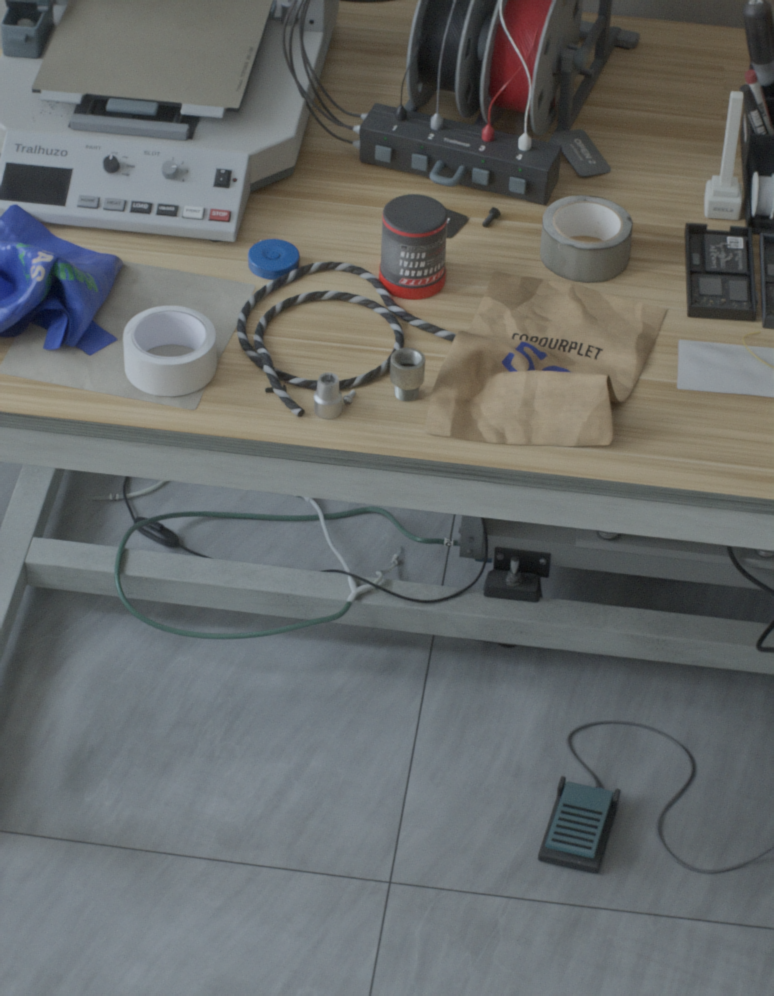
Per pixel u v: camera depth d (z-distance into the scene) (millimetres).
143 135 3114
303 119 3184
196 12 3262
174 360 2853
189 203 3076
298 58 3247
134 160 3102
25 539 3656
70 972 3232
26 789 3448
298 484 2880
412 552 3791
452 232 3106
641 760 3509
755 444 2846
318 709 3565
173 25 3239
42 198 3085
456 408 2869
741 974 3251
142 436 2854
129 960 3248
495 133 3163
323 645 3652
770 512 2797
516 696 3590
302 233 3101
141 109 3110
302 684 3598
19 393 2881
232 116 3152
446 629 3596
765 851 3368
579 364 2935
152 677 3601
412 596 3593
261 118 3151
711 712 3575
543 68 3126
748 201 3126
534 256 3079
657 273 3061
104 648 3638
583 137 3232
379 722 3550
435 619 3586
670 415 2878
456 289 3031
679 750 3523
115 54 3190
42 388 2888
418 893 3337
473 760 3503
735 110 3050
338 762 3496
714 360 2940
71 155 3108
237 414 2863
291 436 2839
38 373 2905
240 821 3417
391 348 2951
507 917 3311
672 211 3150
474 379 2893
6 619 3555
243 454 2851
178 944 3268
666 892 3345
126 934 3277
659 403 2892
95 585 3637
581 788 3431
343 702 3575
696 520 2832
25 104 3163
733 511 2816
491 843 3399
